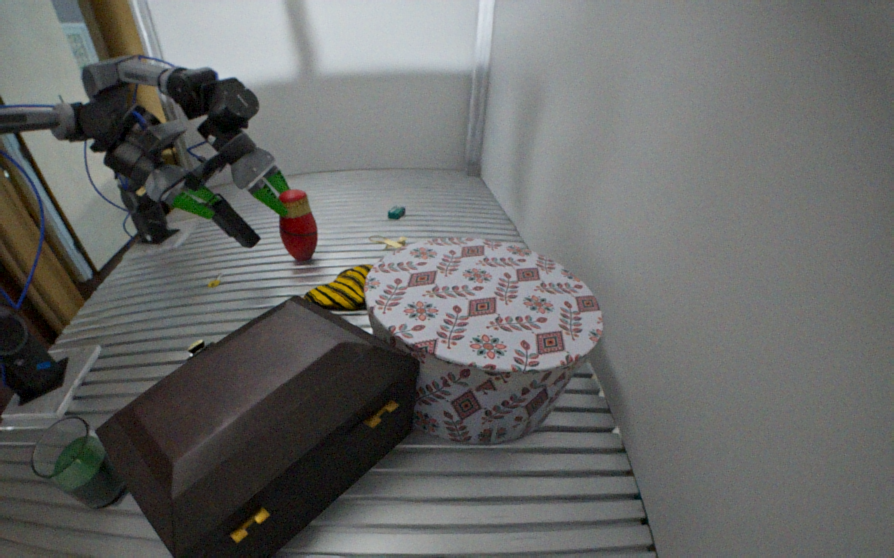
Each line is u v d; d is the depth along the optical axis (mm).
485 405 333
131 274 689
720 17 119
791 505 160
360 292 535
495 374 291
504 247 396
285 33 611
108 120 348
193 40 601
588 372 446
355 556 346
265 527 292
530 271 364
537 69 426
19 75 1086
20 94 1147
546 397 336
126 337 552
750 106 133
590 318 316
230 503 242
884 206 79
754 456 195
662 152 238
